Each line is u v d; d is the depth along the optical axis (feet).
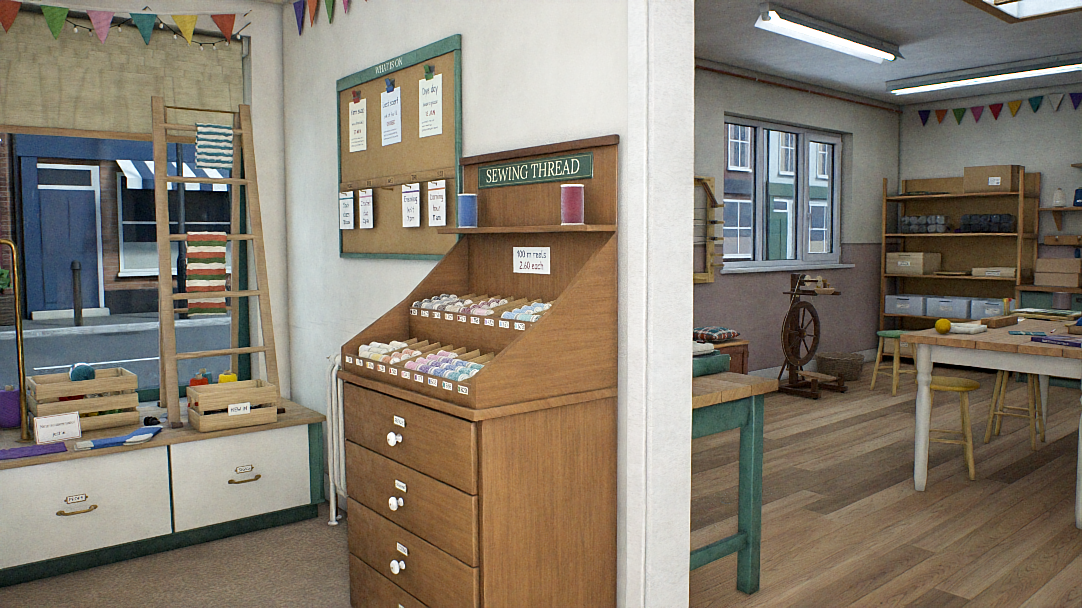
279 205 12.317
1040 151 21.736
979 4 13.852
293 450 10.429
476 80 8.097
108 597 8.299
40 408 9.360
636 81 6.279
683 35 6.388
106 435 9.518
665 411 6.484
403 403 6.549
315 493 10.724
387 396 6.768
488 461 5.811
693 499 11.557
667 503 6.564
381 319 7.667
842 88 22.126
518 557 6.042
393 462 6.743
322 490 10.788
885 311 24.191
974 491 11.696
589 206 6.766
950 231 23.752
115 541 9.072
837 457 13.694
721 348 17.557
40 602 8.141
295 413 10.792
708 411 7.840
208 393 9.699
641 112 6.254
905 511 10.896
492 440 5.825
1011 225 21.697
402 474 6.627
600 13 6.624
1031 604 7.991
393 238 9.560
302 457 10.515
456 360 6.416
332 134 10.879
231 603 8.210
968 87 21.785
